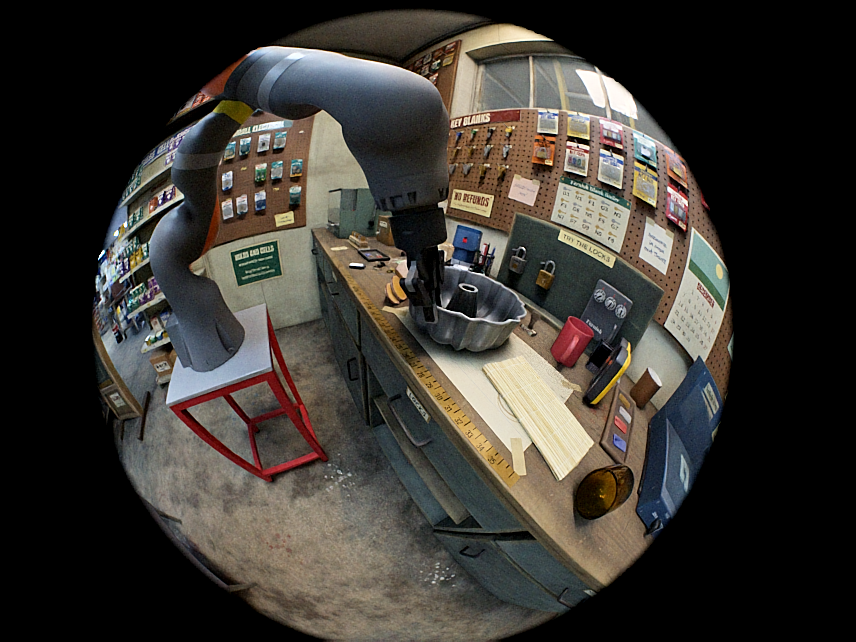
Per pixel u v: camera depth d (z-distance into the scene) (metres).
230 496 0.491
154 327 0.625
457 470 0.289
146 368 0.692
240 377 0.371
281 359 0.787
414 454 0.652
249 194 0.895
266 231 1.157
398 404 0.451
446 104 0.599
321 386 1.297
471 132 0.581
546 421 0.258
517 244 0.613
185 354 0.308
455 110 0.602
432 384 0.312
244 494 0.550
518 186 0.560
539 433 0.237
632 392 0.298
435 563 0.486
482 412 0.277
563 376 0.357
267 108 0.090
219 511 0.367
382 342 0.417
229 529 0.311
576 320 0.389
